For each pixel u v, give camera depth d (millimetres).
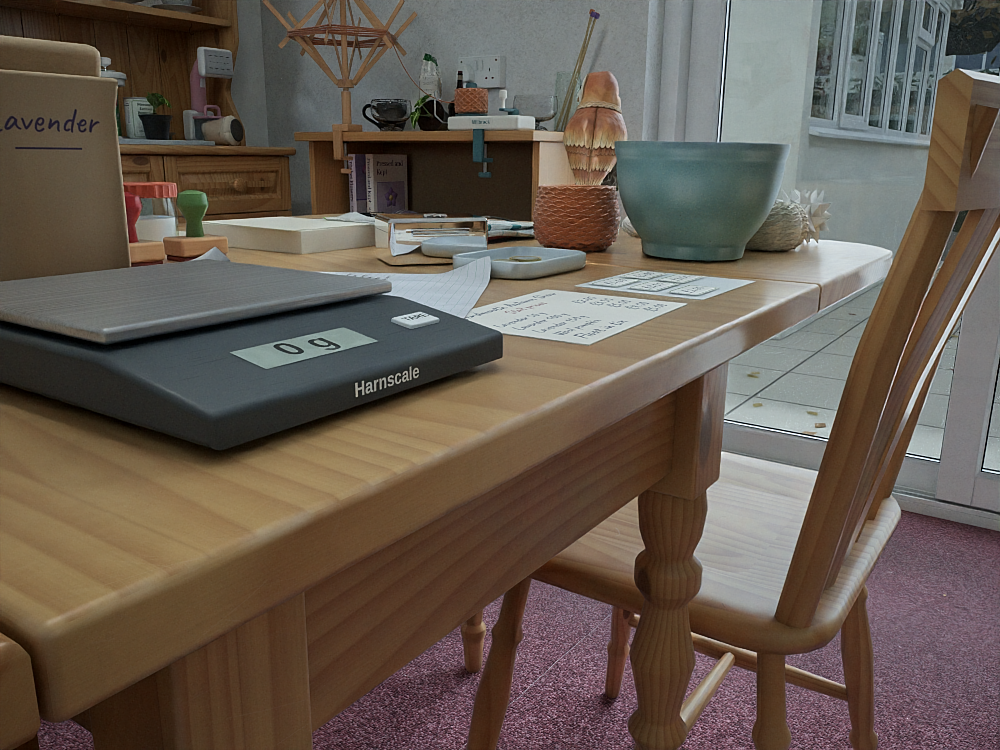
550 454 332
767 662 775
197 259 507
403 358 329
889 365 631
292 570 224
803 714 1315
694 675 1411
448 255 733
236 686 277
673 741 695
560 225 832
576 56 2235
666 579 653
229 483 245
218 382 280
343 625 345
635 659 688
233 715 278
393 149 2608
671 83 2196
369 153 2587
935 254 596
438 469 271
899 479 2139
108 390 285
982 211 632
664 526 643
